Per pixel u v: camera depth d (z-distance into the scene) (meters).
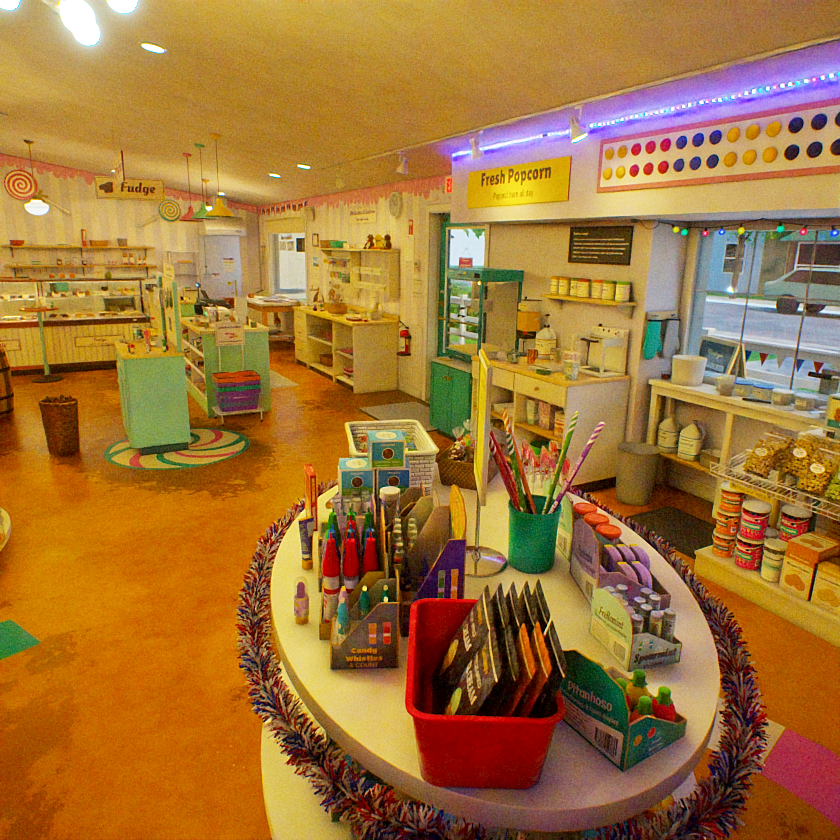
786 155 3.085
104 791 2.116
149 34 3.836
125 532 4.025
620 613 1.136
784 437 3.331
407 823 0.857
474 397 5.566
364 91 4.311
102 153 8.986
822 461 3.072
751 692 1.117
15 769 2.195
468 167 5.519
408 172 6.911
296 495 4.675
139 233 12.029
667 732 0.947
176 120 6.115
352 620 1.188
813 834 2.000
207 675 2.705
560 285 5.128
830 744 2.374
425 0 2.846
